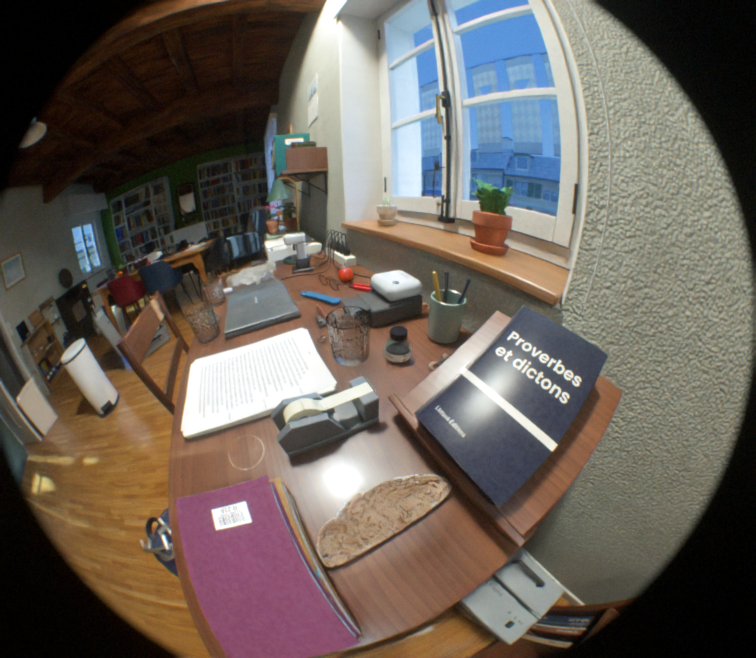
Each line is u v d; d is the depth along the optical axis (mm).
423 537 168
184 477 202
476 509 187
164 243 3384
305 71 949
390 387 386
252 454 264
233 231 4341
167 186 2933
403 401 323
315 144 1107
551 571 227
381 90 748
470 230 688
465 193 655
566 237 392
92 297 2074
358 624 70
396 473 248
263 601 62
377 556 151
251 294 714
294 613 58
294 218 1685
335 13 368
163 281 1795
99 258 2361
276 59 1224
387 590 111
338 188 1036
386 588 113
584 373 173
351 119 805
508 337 258
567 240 392
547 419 168
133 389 1122
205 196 3475
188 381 361
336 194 1080
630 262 168
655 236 113
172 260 1903
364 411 294
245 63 1113
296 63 1051
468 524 172
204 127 2424
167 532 235
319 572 116
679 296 90
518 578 179
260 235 3781
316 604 70
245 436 290
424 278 666
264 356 441
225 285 884
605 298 225
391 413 337
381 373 417
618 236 177
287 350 458
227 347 491
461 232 727
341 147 874
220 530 116
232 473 231
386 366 433
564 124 253
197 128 2333
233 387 360
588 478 242
